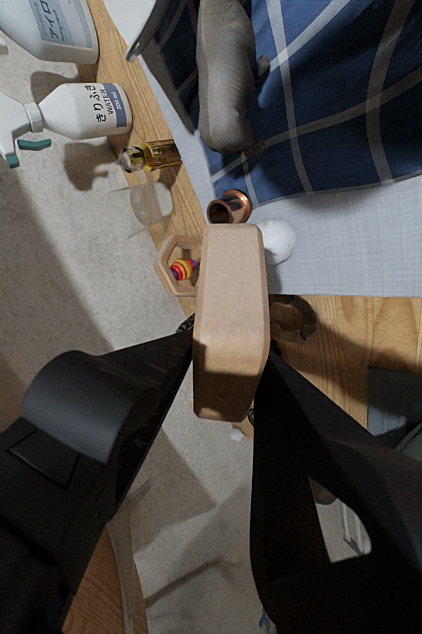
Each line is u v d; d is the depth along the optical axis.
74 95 0.234
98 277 0.381
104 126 0.274
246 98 0.113
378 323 0.173
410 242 0.110
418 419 0.170
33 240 0.318
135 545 0.439
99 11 0.228
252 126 0.153
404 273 0.119
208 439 0.562
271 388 0.069
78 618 0.205
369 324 0.181
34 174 0.311
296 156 0.141
